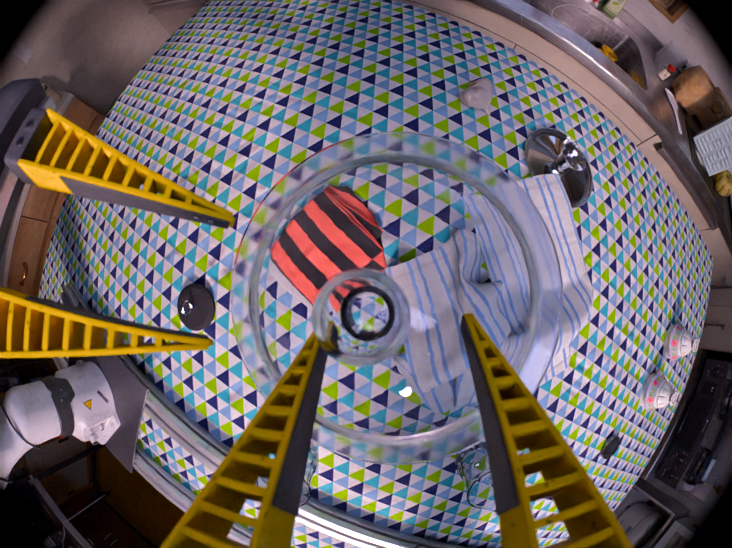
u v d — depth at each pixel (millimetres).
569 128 391
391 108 404
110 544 725
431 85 405
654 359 352
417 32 416
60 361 362
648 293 363
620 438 344
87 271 412
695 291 352
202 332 391
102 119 658
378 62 412
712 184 314
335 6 430
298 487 66
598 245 375
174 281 399
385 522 358
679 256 362
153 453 380
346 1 431
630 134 463
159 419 346
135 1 523
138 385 343
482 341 96
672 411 333
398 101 404
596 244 376
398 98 405
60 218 430
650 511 405
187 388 386
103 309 403
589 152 387
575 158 349
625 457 337
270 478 56
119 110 440
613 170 382
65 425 214
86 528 664
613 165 383
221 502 54
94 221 419
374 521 359
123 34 623
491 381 78
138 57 818
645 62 349
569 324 327
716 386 350
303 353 104
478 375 87
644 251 369
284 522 53
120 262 407
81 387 283
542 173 384
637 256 370
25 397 152
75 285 412
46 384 211
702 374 456
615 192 380
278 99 414
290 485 61
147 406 350
